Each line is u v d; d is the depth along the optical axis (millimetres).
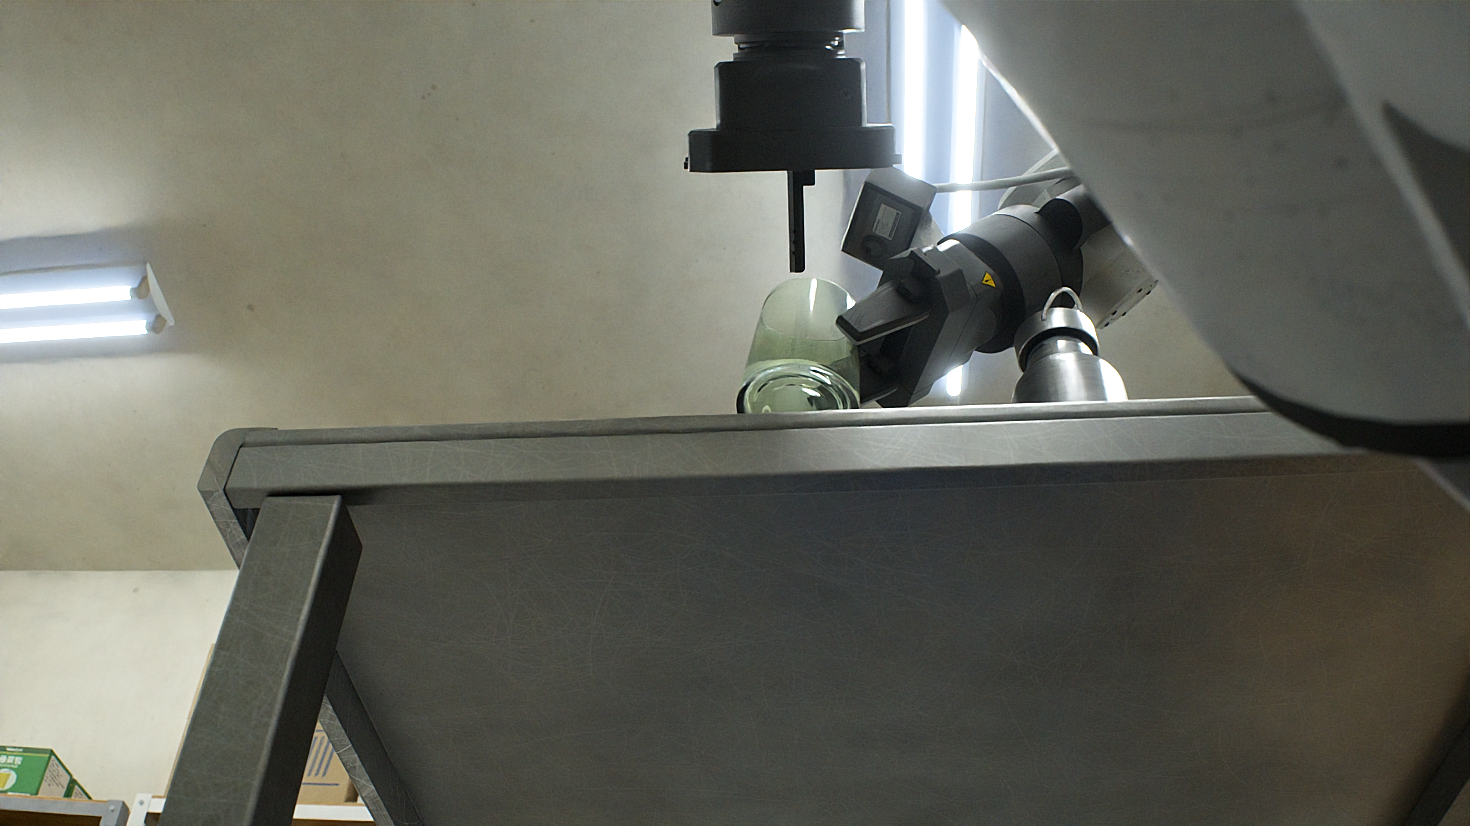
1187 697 725
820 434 583
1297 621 674
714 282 3162
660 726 760
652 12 2675
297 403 3499
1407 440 214
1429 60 105
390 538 653
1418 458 217
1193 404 575
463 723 768
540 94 2820
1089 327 863
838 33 752
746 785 804
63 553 4009
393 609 693
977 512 622
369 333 3316
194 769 488
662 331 3275
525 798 827
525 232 3080
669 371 3367
